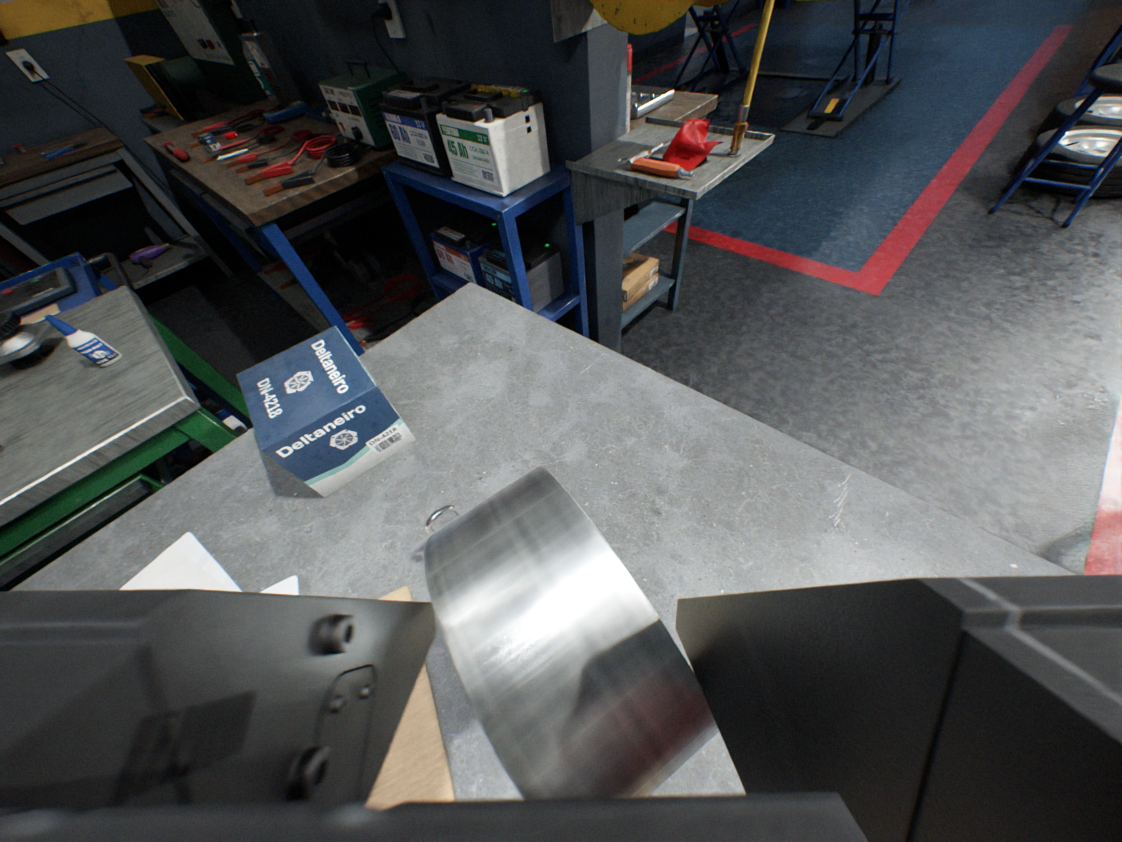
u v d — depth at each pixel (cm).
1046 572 37.6
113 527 53.3
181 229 283.4
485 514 12.9
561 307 129.2
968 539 40.2
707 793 31.1
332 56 155.4
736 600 8.1
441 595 10.7
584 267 126.3
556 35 78.3
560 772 9.0
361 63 121.2
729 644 8.4
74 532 65.2
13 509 59.1
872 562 39.9
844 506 43.7
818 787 5.6
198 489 55.6
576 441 53.2
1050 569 37.7
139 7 225.7
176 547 50.2
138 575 48.4
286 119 170.8
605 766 9.3
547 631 9.7
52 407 70.1
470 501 49.4
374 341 181.2
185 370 122.1
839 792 5.2
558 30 78.1
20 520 61.4
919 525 41.5
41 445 64.3
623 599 9.9
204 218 289.2
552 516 11.5
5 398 73.4
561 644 9.5
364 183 146.8
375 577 44.9
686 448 50.5
